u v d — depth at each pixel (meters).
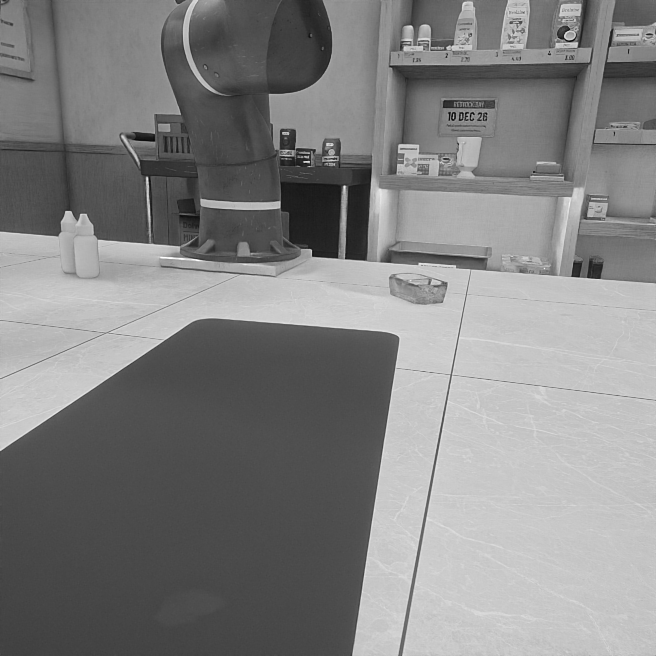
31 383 0.475
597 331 0.684
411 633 0.238
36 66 2.577
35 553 0.272
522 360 0.573
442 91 2.259
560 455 0.388
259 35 0.726
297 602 0.247
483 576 0.272
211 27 0.778
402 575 0.270
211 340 0.588
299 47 0.739
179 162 2.056
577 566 0.282
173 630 0.231
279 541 0.285
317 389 0.473
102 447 0.369
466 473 0.360
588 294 0.881
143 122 2.647
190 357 0.537
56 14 2.632
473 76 2.154
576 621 0.248
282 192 2.545
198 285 0.848
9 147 2.466
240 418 0.416
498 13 2.146
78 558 0.269
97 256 0.870
